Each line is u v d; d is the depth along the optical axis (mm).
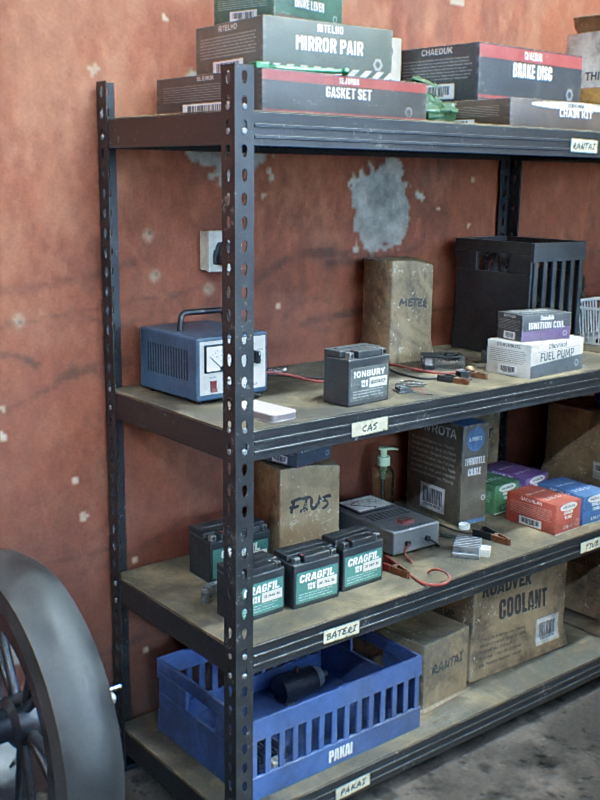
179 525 2262
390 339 2370
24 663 1597
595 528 2475
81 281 2010
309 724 2018
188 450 2242
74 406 2048
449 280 2668
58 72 1906
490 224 2730
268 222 2270
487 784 2198
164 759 2099
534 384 2215
